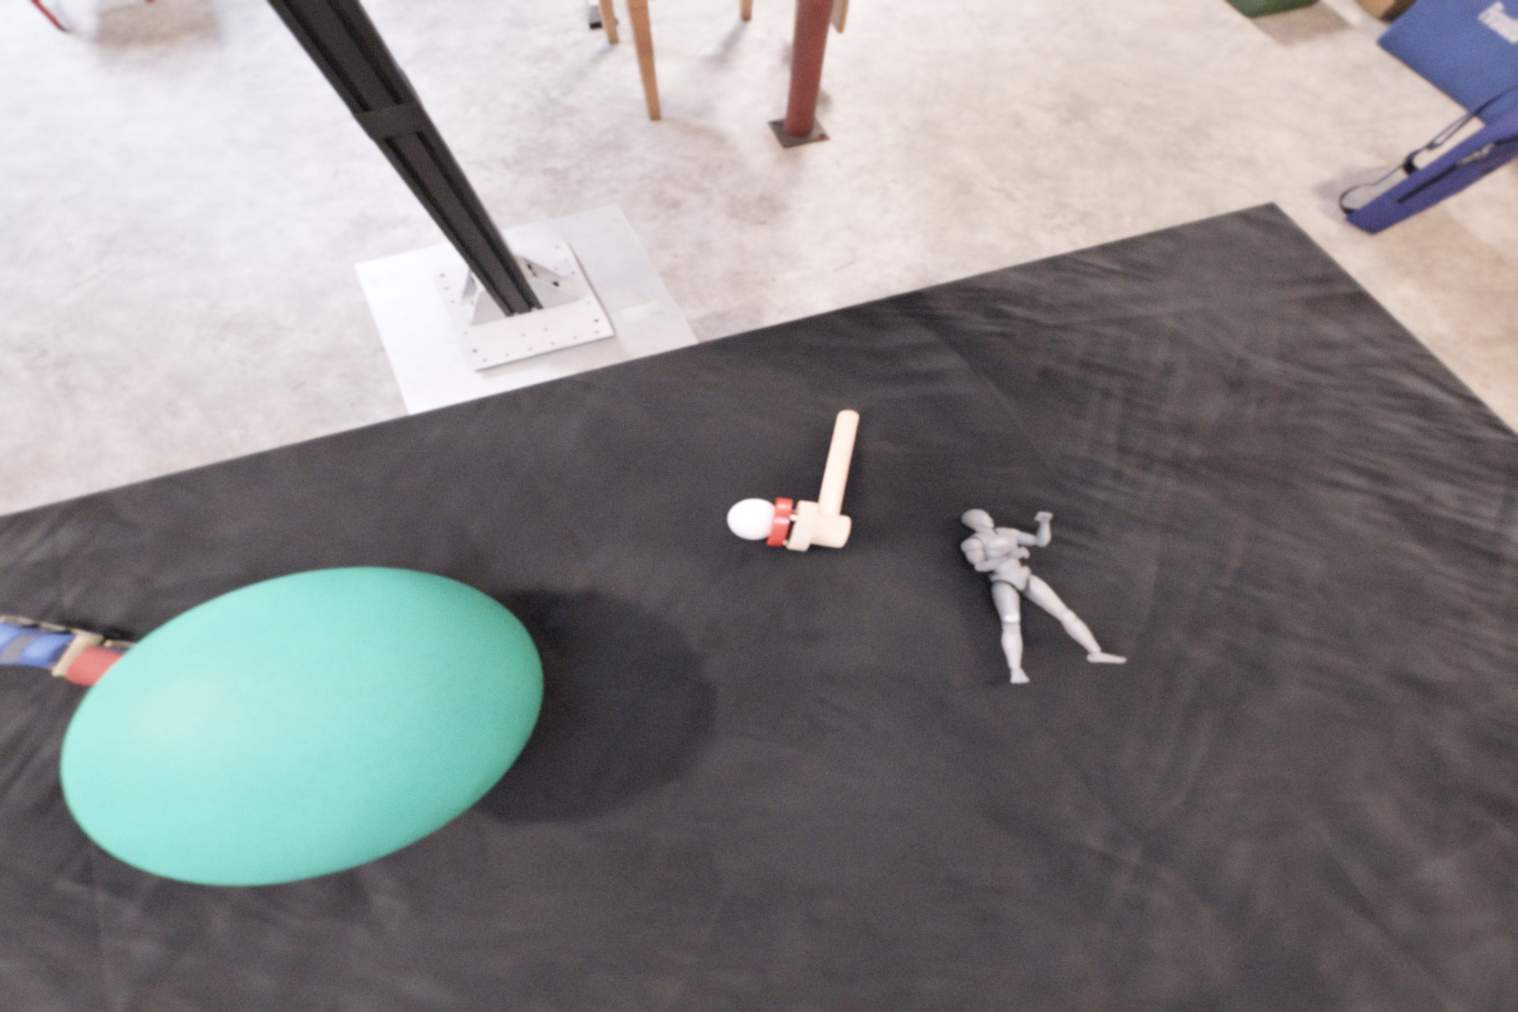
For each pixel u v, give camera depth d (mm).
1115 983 297
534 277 719
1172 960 300
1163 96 1583
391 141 500
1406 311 1347
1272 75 1610
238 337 1329
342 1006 294
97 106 1578
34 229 1436
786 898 309
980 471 391
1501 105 1503
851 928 305
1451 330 1329
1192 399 409
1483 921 305
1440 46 1546
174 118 1562
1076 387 413
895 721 339
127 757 171
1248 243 455
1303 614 359
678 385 414
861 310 435
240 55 1645
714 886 311
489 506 383
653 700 343
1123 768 330
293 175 1494
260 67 1628
